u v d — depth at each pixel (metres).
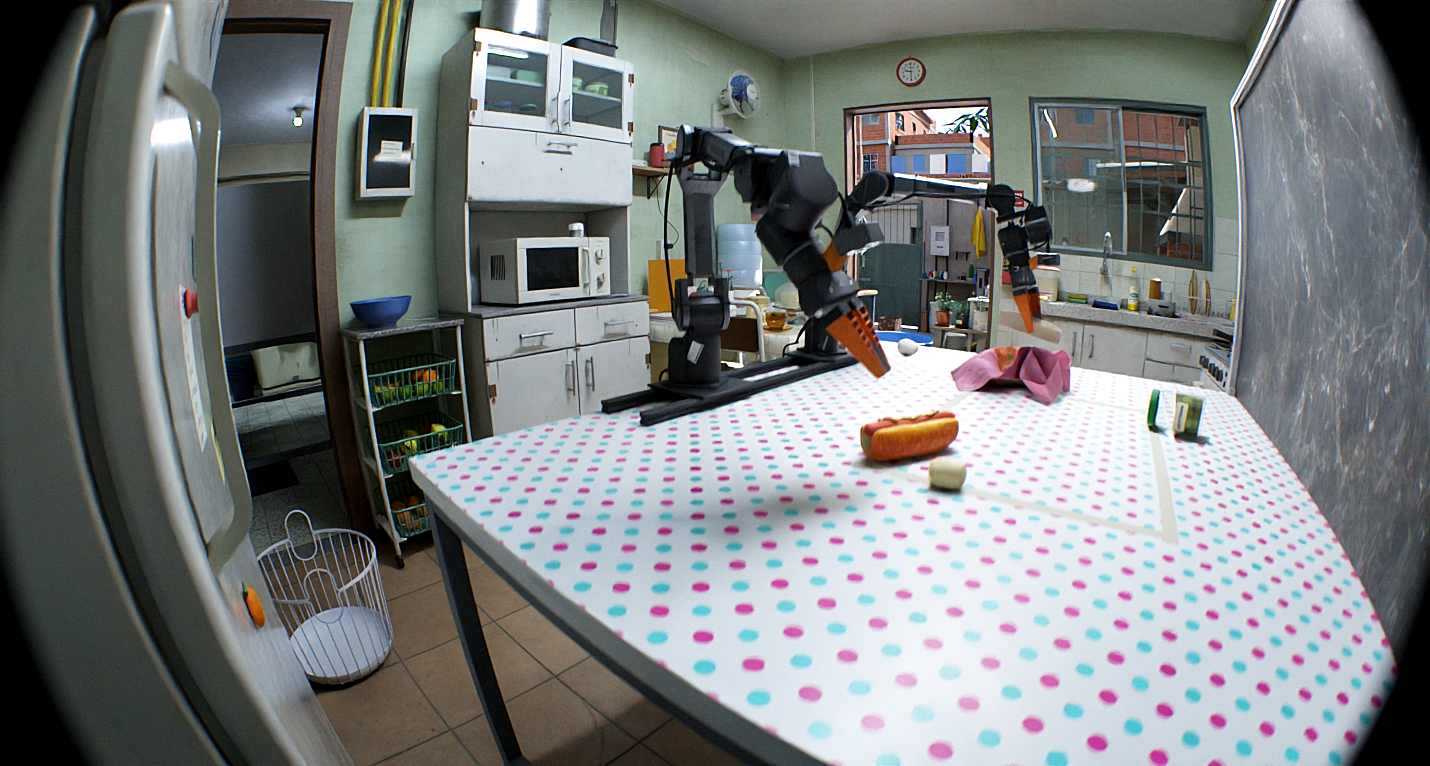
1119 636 0.283
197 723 0.184
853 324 0.578
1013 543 0.434
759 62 3.340
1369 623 0.159
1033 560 0.402
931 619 0.344
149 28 0.126
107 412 0.156
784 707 0.273
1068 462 0.611
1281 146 0.512
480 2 1.828
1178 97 1.947
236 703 0.211
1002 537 0.447
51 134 0.092
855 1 2.483
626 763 0.987
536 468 0.632
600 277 2.143
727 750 0.301
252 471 2.343
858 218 1.153
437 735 0.986
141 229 0.165
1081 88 2.332
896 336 6.113
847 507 0.531
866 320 0.600
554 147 1.949
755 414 0.859
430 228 1.921
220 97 2.378
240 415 3.411
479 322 1.762
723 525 0.500
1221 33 1.573
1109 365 2.174
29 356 0.106
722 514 0.523
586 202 2.116
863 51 3.162
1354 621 0.174
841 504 0.539
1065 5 2.003
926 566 0.414
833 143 3.466
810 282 0.567
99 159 0.127
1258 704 0.169
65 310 0.131
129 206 0.153
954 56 2.783
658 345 3.018
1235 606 0.268
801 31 2.996
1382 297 0.231
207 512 0.279
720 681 0.297
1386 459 0.208
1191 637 0.256
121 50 0.115
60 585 0.115
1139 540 0.402
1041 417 0.809
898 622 0.345
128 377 0.167
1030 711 0.240
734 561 0.437
